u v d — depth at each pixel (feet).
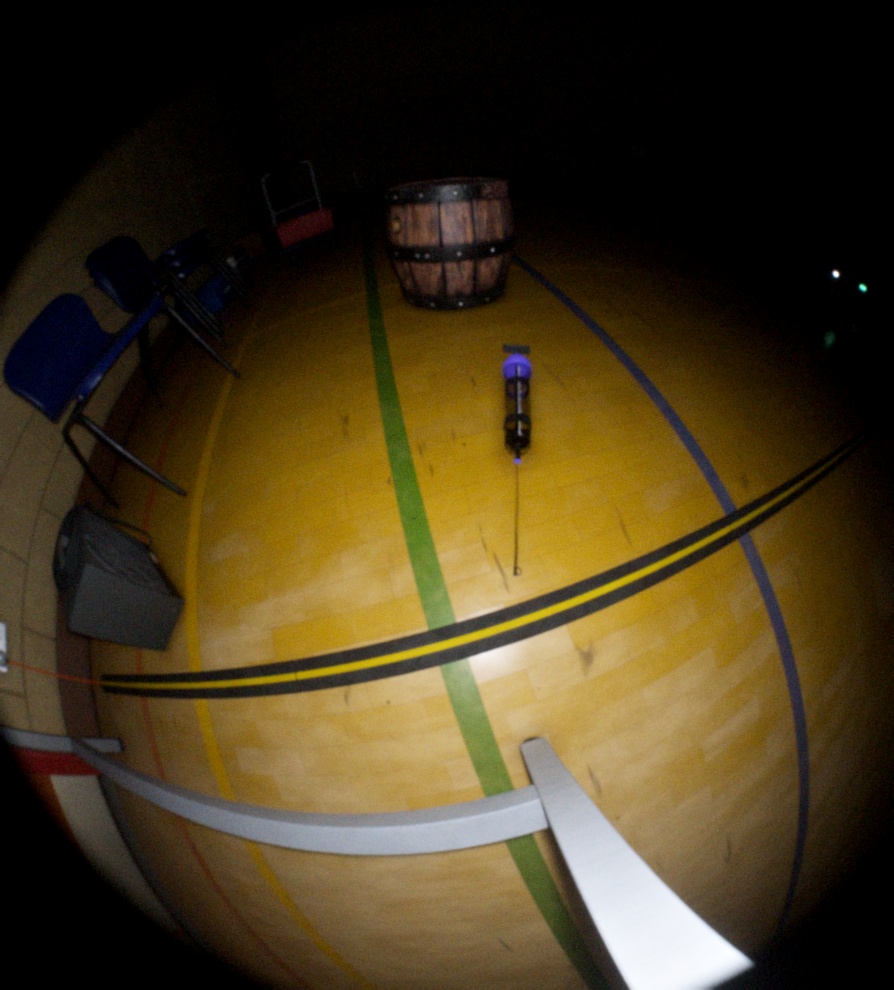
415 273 2.522
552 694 1.454
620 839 0.364
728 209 13.477
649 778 1.173
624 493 1.973
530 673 1.509
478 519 1.897
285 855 0.832
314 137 6.353
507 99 6.512
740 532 1.815
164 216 1.746
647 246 5.059
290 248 4.074
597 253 4.232
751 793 0.944
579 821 0.499
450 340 2.702
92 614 0.738
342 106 4.848
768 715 1.215
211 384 2.703
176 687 1.269
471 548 1.818
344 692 1.443
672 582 1.701
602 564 1.766
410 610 1.660
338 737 1.320
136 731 0.992
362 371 2.533
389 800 1.162
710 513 1.904
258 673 1.420
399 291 3.283
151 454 2.276
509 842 1.039
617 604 1.659
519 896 0.810
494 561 1.784
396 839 0.602
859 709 0.922
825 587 1.571
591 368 2.532
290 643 1.546
